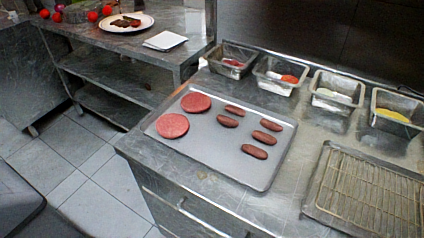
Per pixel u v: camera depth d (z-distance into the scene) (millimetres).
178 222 864
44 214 815
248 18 929
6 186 747
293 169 603
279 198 544
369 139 671
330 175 584
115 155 1741
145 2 1577
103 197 1484
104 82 1464
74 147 1795
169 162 626
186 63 987
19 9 1602
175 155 643
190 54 1008
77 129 1941
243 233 610
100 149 1782
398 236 461
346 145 657
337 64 846
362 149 644
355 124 718
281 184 572
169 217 887
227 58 1010
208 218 673
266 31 922
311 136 686
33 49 1608
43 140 1847
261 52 962
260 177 587
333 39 800
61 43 1781
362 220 492
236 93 839
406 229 471
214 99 814
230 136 690
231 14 957
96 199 1471
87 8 1334
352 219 495
